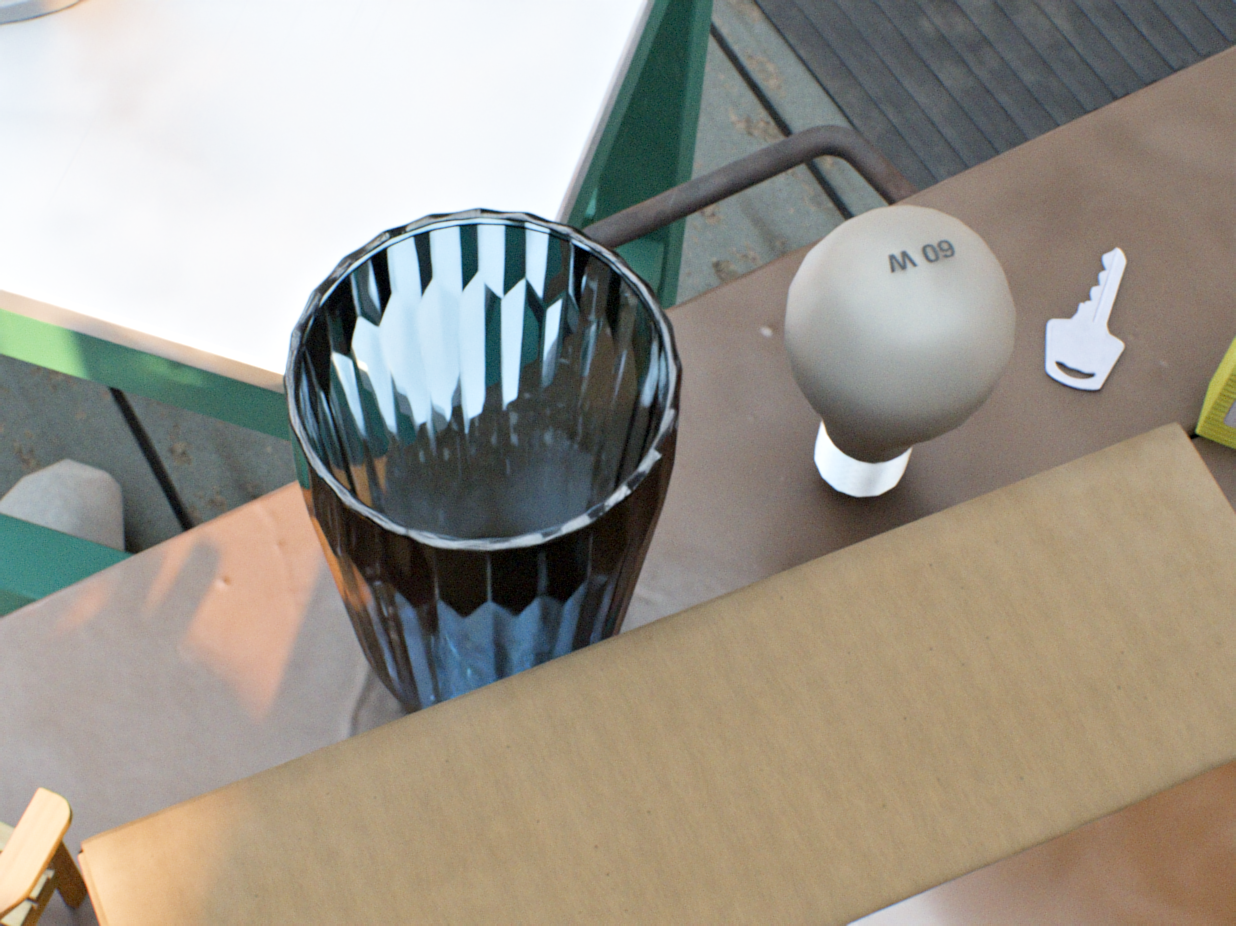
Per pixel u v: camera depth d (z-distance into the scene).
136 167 0.724
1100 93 1.350
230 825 0.445
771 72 1.352
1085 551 0.482
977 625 0.473
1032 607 0.475
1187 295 0.669
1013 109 1.339
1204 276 0.673
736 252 1.290
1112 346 0.657
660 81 0.941
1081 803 0.455
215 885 0.439
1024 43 1.365
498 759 0.454
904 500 0.632
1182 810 0.453
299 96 0.740
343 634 0.606
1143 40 1.370
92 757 0.587
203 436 1.219
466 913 0.439
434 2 0.761
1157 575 0.480
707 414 0.643
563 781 0.452
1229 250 0.677
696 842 0.447
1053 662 0.470
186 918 0.436
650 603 0.614
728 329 0.657
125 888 0.438
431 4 0.760
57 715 0.592
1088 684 0.468
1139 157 0.692
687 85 0.940
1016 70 1.353
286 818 0.446
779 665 0.466
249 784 0.450
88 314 0.699
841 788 0.454
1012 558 0.480
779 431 0.641
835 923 0.441
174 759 0.587
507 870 0.443
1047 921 0.441
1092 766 0.459
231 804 0.447
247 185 0.722
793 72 1.353
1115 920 0.442
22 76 0.739
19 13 0.746
